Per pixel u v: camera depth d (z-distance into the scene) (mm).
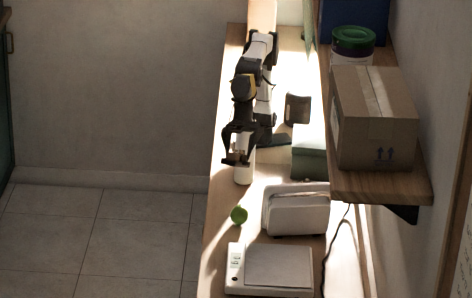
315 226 2856
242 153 2862
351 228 2922
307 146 3105
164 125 4607
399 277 2215
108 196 4715
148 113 4580
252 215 2962
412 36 2210
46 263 4217
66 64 4473
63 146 4682
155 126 4611
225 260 2753
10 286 4062
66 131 4642
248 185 3114
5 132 4515
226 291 2600
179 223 4537
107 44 4418
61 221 4508
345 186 1875
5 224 4464
